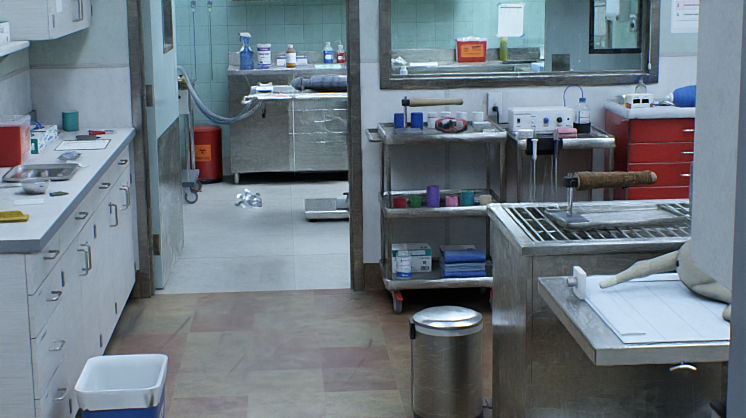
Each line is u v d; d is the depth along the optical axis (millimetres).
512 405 4035
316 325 6134
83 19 6080
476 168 6684
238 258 7530
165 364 4350
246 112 9863
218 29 10204
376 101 6580
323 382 5309
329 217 8524
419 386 4793
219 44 10226
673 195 6280
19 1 5237
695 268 3246
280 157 9947
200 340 5919
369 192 6667
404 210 6187
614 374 3818
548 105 6648
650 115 6175
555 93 6639
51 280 4267
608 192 6620
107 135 6226
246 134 9895
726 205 1215
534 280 3745
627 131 6197
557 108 6479
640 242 3727
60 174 5049
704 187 1278
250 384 5297
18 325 3972
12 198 4599
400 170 6657
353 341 5870
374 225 6702
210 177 10045
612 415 3842
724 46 1209
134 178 6566
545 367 3798
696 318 3100
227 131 10362
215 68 10260
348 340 5887
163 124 6978
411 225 6716
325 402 5070
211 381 5341
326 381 5321
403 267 6319
